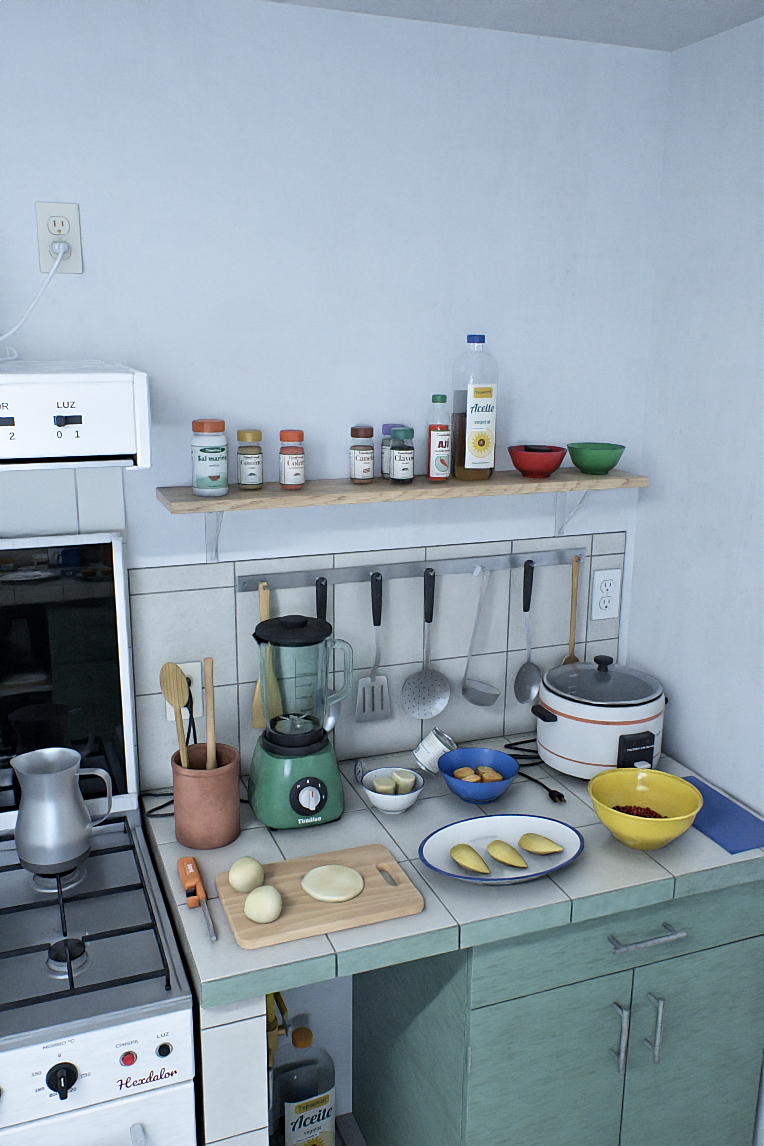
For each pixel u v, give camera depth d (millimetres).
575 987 1705
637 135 2012
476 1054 1660
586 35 1886
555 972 1681
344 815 1865
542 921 1587
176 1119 1457
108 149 1669
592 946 1697
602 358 2103
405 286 1911
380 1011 2070
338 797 1827
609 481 1977
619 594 2249
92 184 1673
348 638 2031
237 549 1913
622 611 2276
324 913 1529
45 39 1599
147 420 1346
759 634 1890
